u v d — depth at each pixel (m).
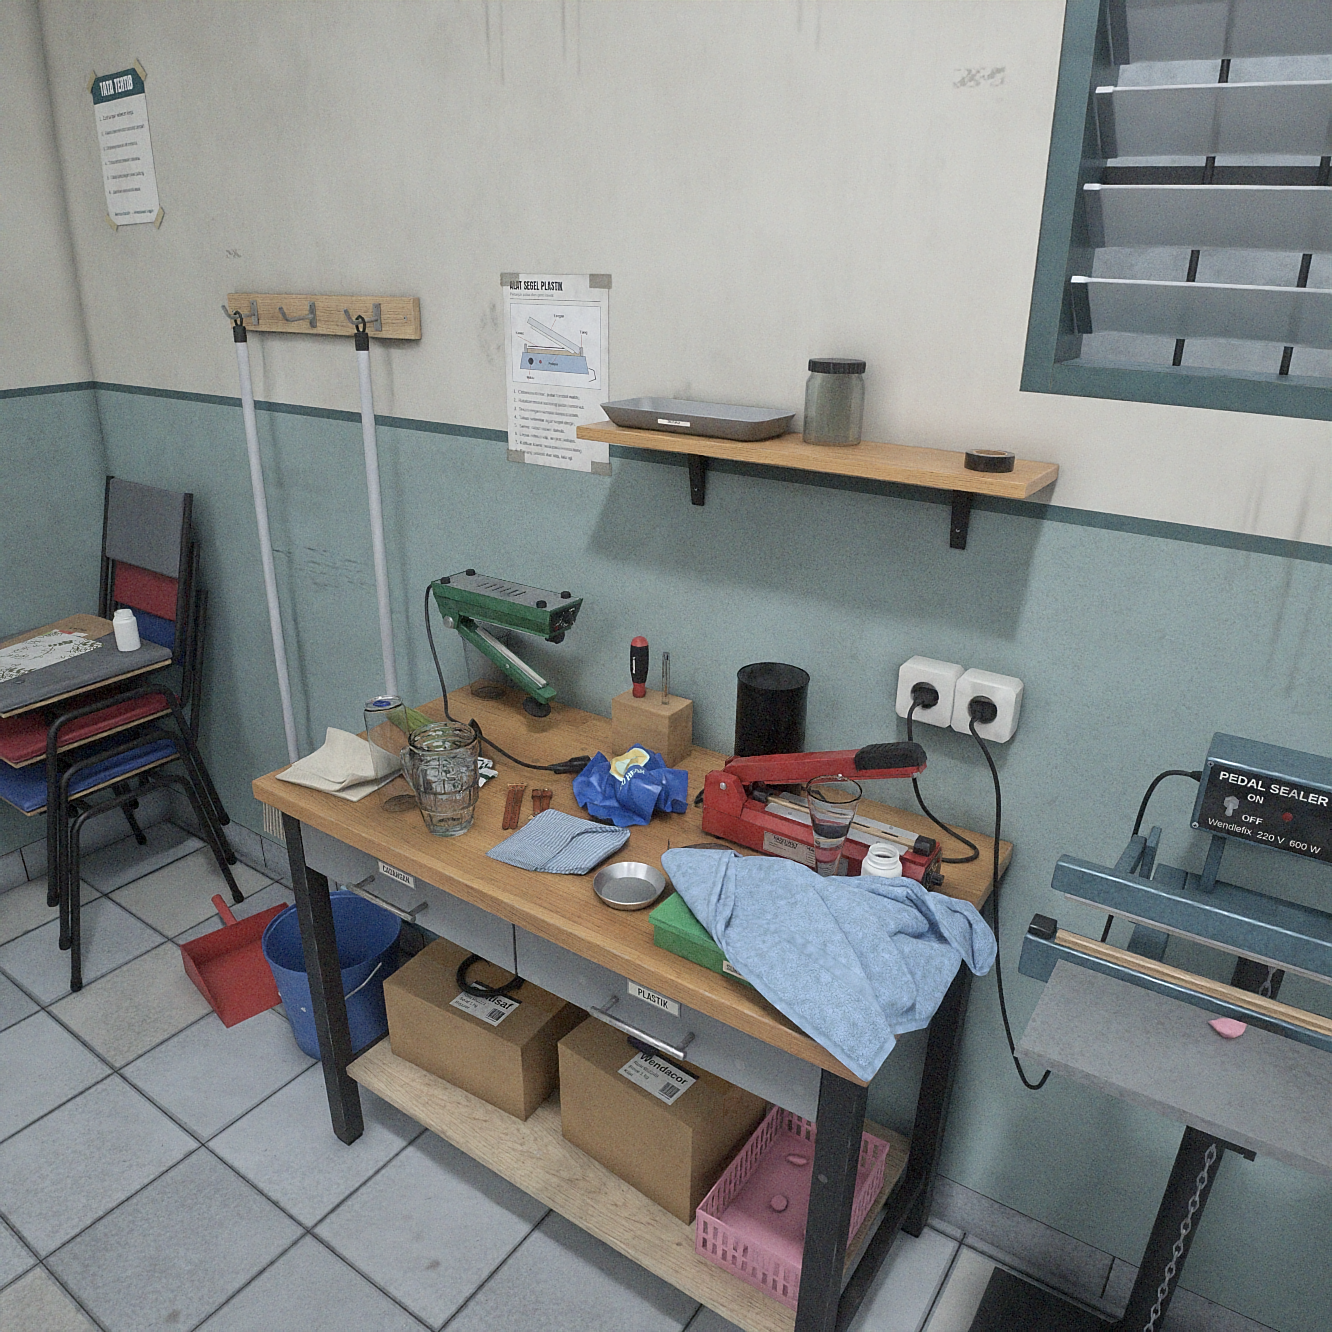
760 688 1.333
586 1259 1.552
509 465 1.663
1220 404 1.057
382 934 2.063
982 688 1.267
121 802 2.096
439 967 1.706
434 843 1.326
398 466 1.819
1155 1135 1.356
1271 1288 1.321
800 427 1.345
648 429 1.346
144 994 2.100
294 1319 1.440
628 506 1.549
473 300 1.601
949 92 1.111
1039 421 1.167
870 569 1.349
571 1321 1.454
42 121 2.117
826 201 1.230
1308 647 1.075
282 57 1.680
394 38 1.531
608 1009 1.176
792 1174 1.499
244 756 2.457
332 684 2.145
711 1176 1.433
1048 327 1.133
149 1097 1.834
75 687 1.991
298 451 1.973
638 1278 1.523
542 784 1.484
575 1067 1.481
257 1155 1.721
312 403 1.904
